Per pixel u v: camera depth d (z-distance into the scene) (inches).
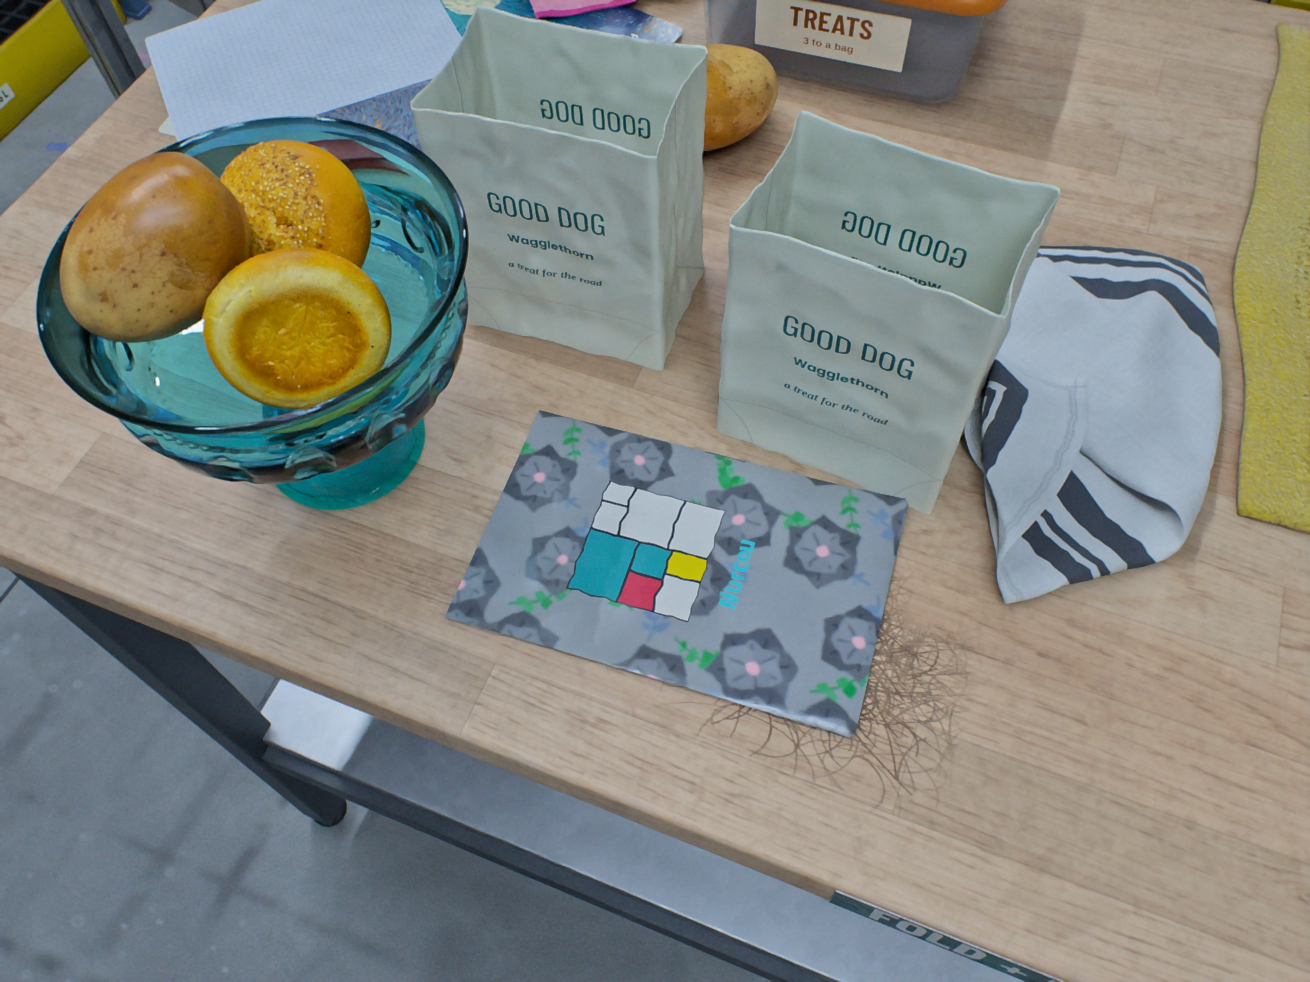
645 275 20.92
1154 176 25.95
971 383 17.51
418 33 29.69
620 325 22.59
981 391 22.03
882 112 27.50
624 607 20.09
